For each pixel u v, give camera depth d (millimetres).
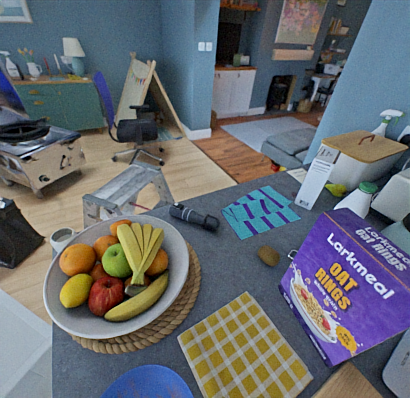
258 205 811
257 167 2876
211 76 2968
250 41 3951
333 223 364
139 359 429
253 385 403
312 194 790
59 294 451
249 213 786
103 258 471
